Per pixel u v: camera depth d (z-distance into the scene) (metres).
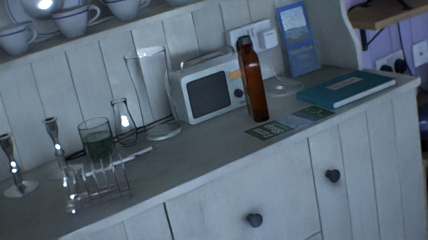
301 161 1.512
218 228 1.420
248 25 1.832
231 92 1.700
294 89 1.776
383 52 2.224
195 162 1.433
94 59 1.640
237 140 1.507
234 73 1.693
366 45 2.150
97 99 1.665
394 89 1.622
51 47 1.393
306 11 1.943
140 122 1.744
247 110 1.697
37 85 1.573
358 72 1.756
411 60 2.310
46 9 1.533
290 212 1.524
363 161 1.625
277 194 1.492
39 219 1.307
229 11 1.827
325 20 1.881
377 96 1.596
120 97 1.699
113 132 1.707
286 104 1.679
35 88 1.571
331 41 1.892
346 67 1.874
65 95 1.617
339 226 1.623
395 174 1.702
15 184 1.473
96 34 1.441
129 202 1.302
